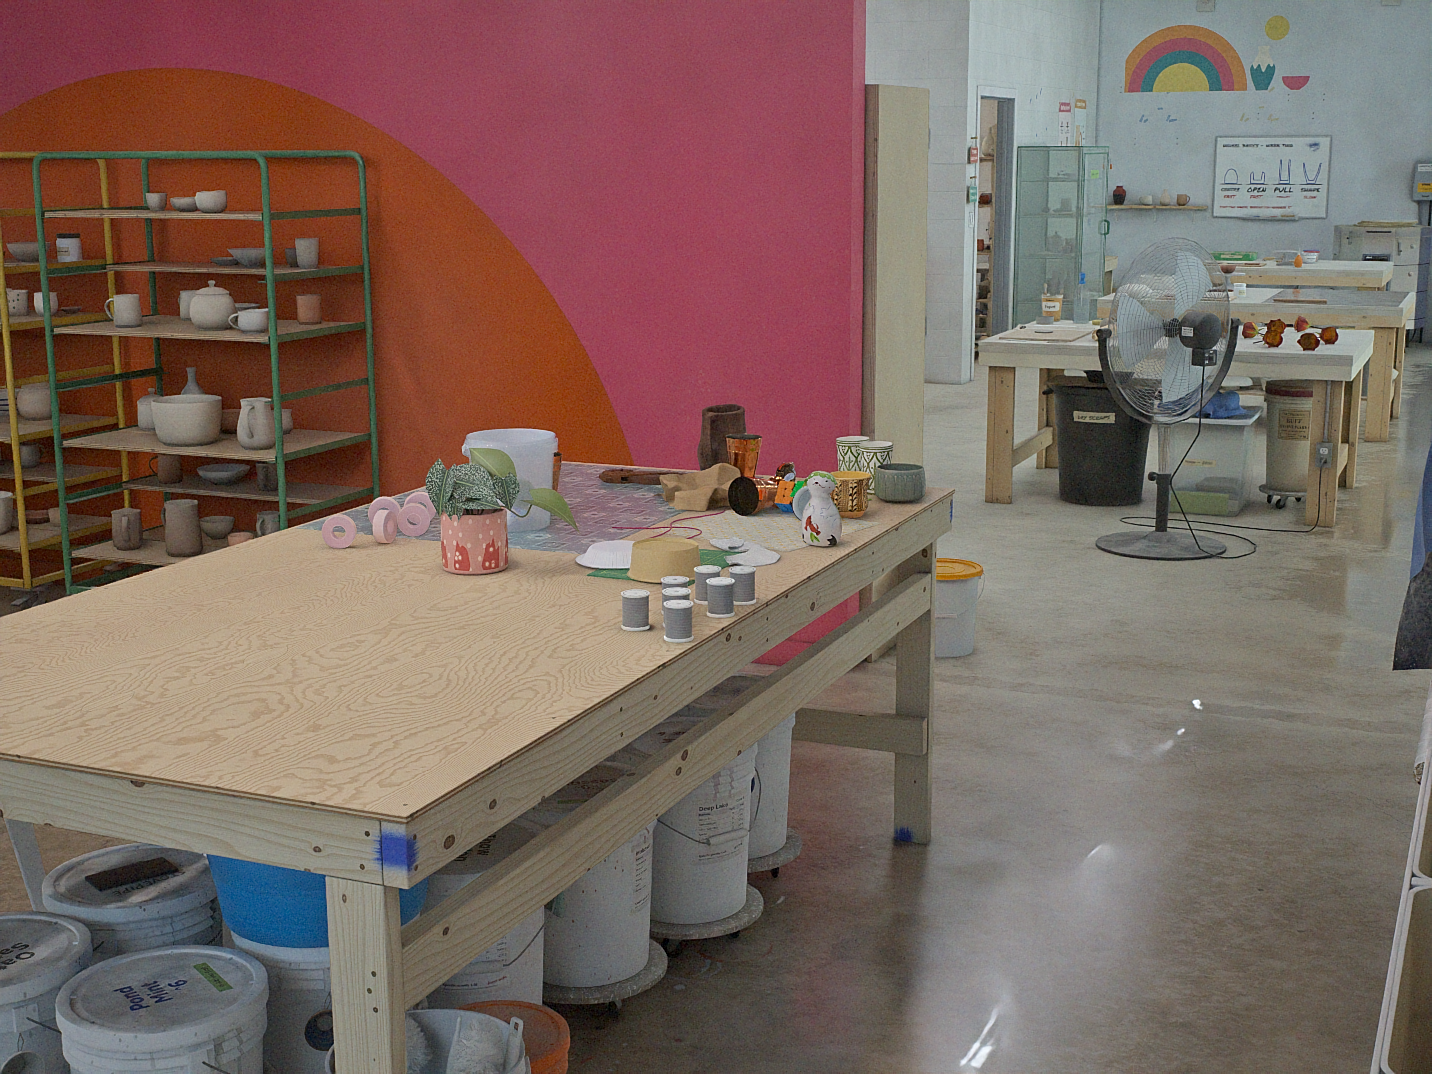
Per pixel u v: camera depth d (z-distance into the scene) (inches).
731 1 232.39
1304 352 330.90
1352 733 217.82
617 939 144.90
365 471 268.05
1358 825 188.39
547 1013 127.07
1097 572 300.58
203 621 128.40
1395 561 307.52
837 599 148.31
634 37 238.49
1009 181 572.23
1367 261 549.16
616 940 144.87
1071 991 151.70
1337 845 183.04
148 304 277.68
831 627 243.68
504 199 250.51
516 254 251.39
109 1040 106.12
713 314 241.65
